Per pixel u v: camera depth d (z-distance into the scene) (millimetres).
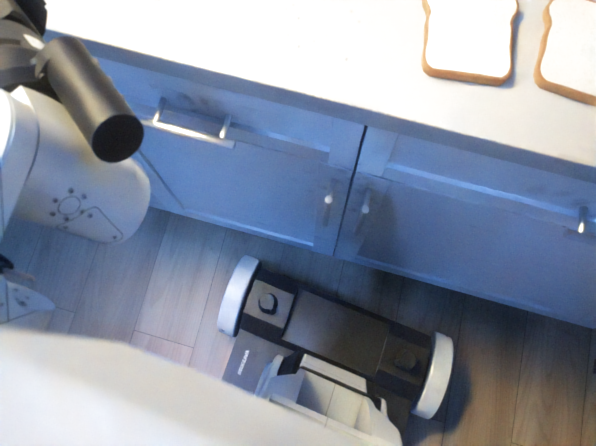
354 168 782
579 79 540
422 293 1406
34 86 339
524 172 598
